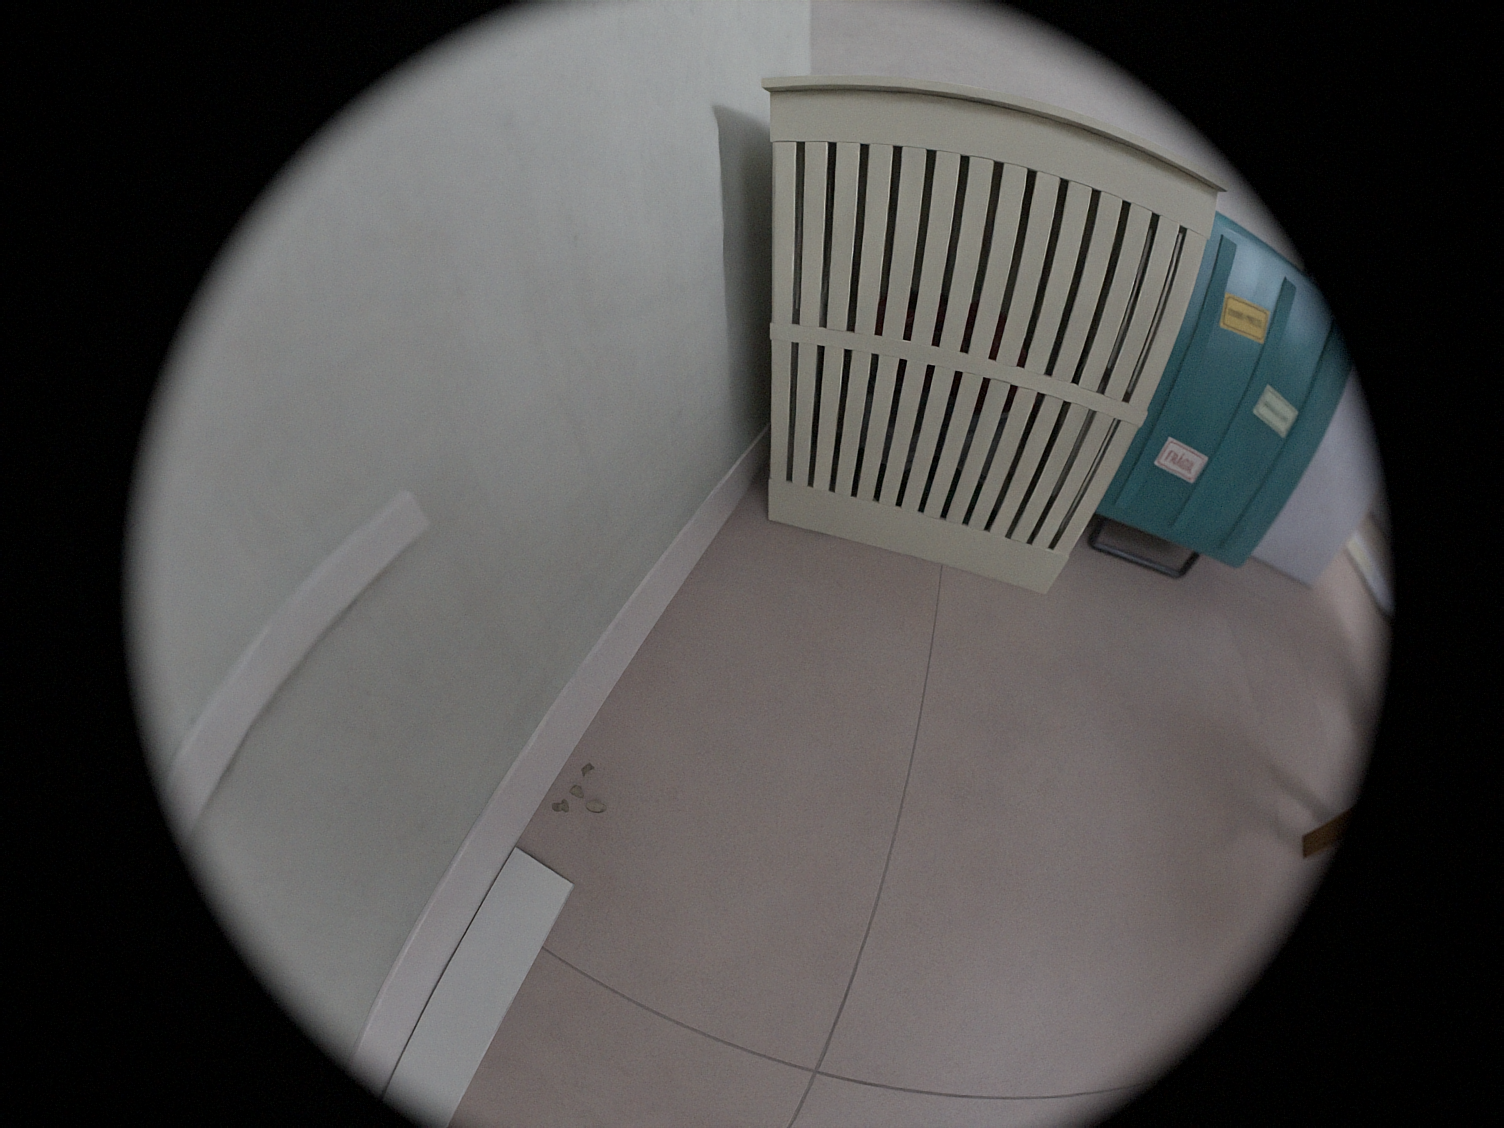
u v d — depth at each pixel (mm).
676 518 505
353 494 158
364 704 185
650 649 490
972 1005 236
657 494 448
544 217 197
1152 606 520
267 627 121
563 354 264
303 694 146
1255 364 280
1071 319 306
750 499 682
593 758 399
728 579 564
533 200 184
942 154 248
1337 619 468
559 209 204
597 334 287
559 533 321
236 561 105
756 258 480
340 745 170
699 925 298
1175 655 458
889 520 564
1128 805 336
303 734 147
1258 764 326
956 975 257
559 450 294
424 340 166
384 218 113
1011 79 294
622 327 310
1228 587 544
